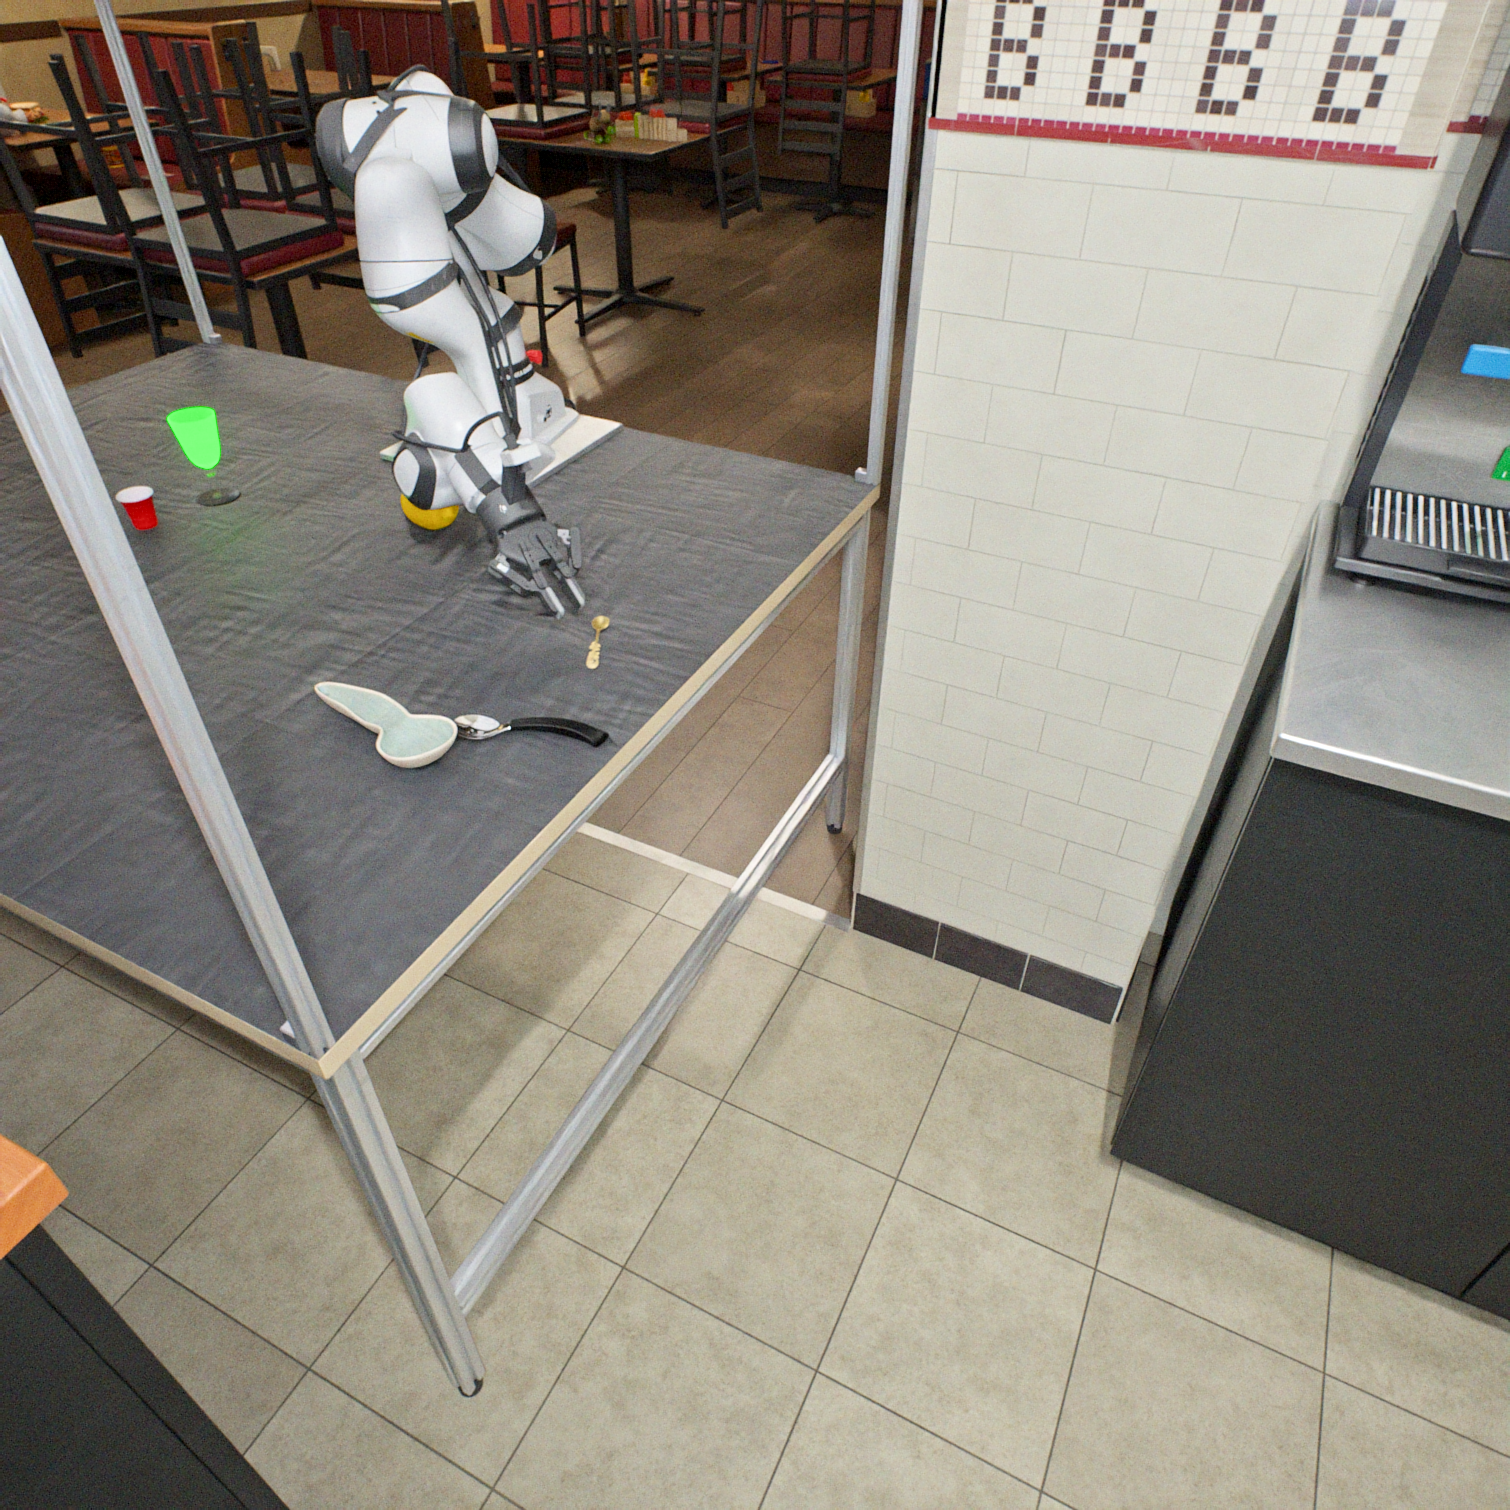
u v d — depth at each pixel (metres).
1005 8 1.066
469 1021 1.835
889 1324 1.445
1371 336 1.297
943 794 1.710
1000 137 1.137
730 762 2.391
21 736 1.197
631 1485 1.297
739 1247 1.527
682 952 1.957
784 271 5.599
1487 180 0.976
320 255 2.955
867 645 2.771
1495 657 1.120
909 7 1.320
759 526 1.607
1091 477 1.303
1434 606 1.201
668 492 1.699
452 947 0.992
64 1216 1.560
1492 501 1.249
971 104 1.128
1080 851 1.649
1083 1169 1.624
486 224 1.536
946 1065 1.768
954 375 1.308
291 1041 0.869
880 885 1.903
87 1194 1.587
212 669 1.303
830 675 2.663
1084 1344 1.426
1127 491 1.293
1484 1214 1.271
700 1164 1.628
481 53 4.302
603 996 1.878
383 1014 0.924
